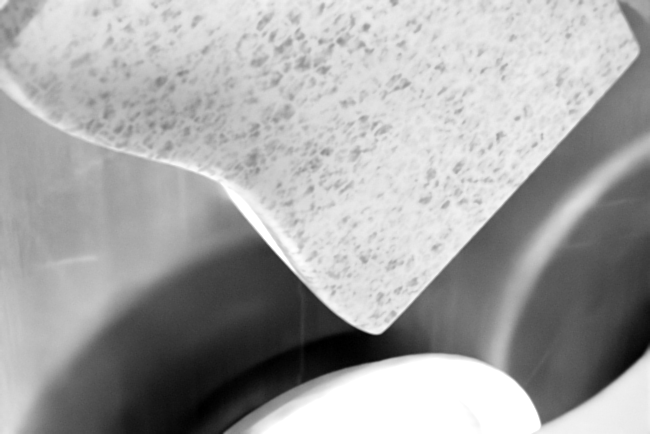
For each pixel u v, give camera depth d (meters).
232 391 0.325
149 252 0.292
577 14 0.274
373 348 0.341
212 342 0.314
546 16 0.270
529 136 0.285
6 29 0.219
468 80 0.269
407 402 0.340
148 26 0.228
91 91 0.229
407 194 0.276
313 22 0.244
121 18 0.225
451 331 0.353
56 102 0.227
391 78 0.259
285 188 0.260
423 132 0.270
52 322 0.289
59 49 0.222
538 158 0.290
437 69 0.263
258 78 0.244
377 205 0.274
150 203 0.286
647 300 0.387
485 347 0.363
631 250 0.372
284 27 0.241
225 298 0.309
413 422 0.346
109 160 0.276
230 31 0.236
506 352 0.368
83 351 0.297
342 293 0.282
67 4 0.219
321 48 0.247
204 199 0.292
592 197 0.353
